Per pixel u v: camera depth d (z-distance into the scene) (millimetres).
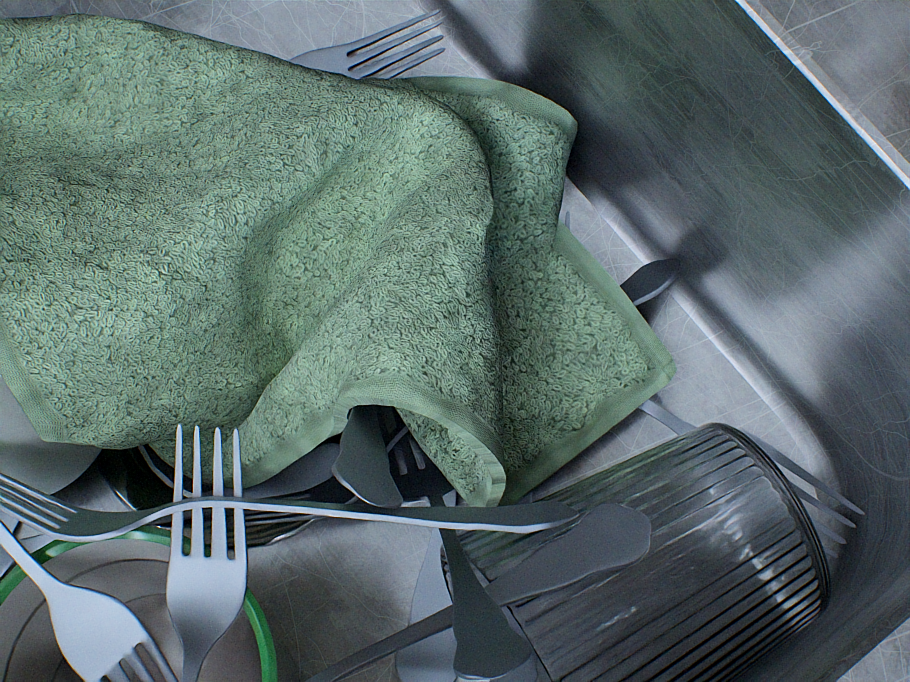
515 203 655
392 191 638
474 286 596
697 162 612
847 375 621
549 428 656
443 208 608
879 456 624
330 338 596
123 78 649
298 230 635
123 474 668
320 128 621
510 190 655
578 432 657
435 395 578
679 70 581
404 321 585
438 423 628
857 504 653
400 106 632
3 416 590
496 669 530
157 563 602
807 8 521
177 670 648
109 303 586
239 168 611
